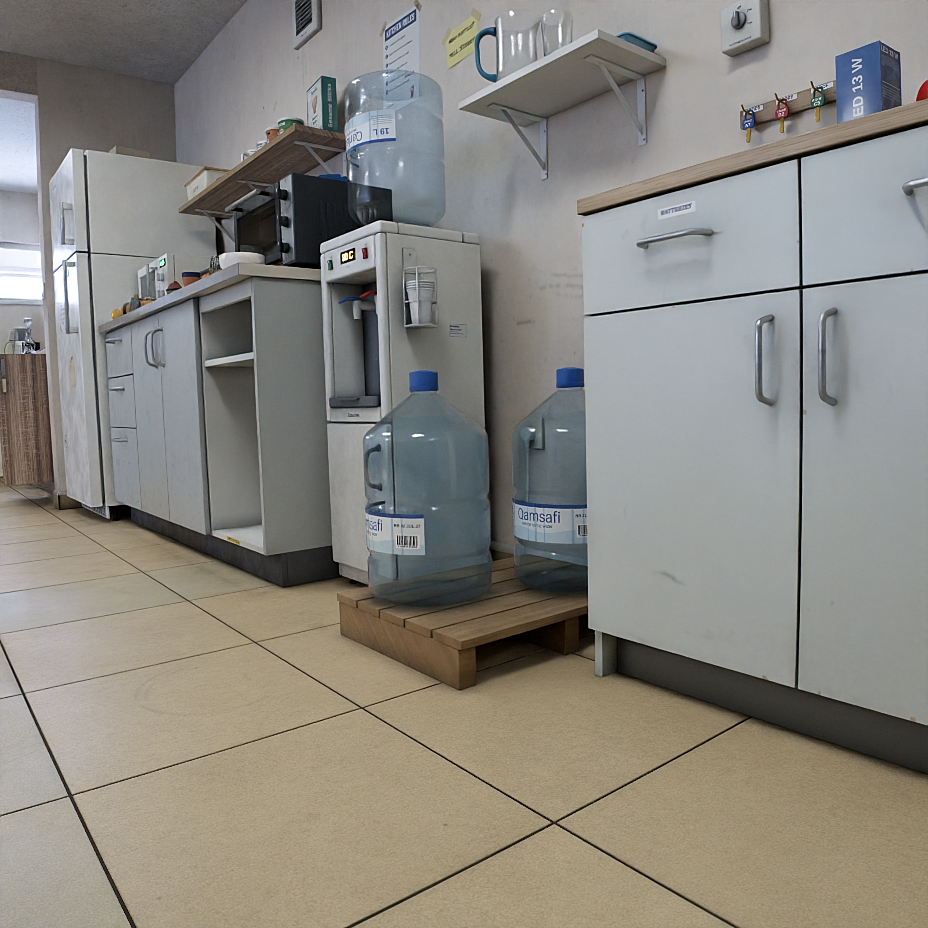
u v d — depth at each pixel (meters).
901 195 0.873
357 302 2.007
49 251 3.767
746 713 1.163
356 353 2.111
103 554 2.628
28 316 5.971
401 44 2.341
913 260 0.869
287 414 2.067
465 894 0.758
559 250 1.871
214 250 3.618
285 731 1.165
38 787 0.988
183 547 2.728
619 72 1.593
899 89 0.966
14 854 0.831
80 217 3.233
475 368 2.008
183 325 2.409
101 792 0.975
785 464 1.022
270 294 2.019
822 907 0.709
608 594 1.299
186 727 1.180
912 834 0.820
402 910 0.735
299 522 2.105
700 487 1.134
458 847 0.842
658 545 1.206
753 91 1.424
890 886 0.733
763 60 1.401
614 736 1.112
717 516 1.114
